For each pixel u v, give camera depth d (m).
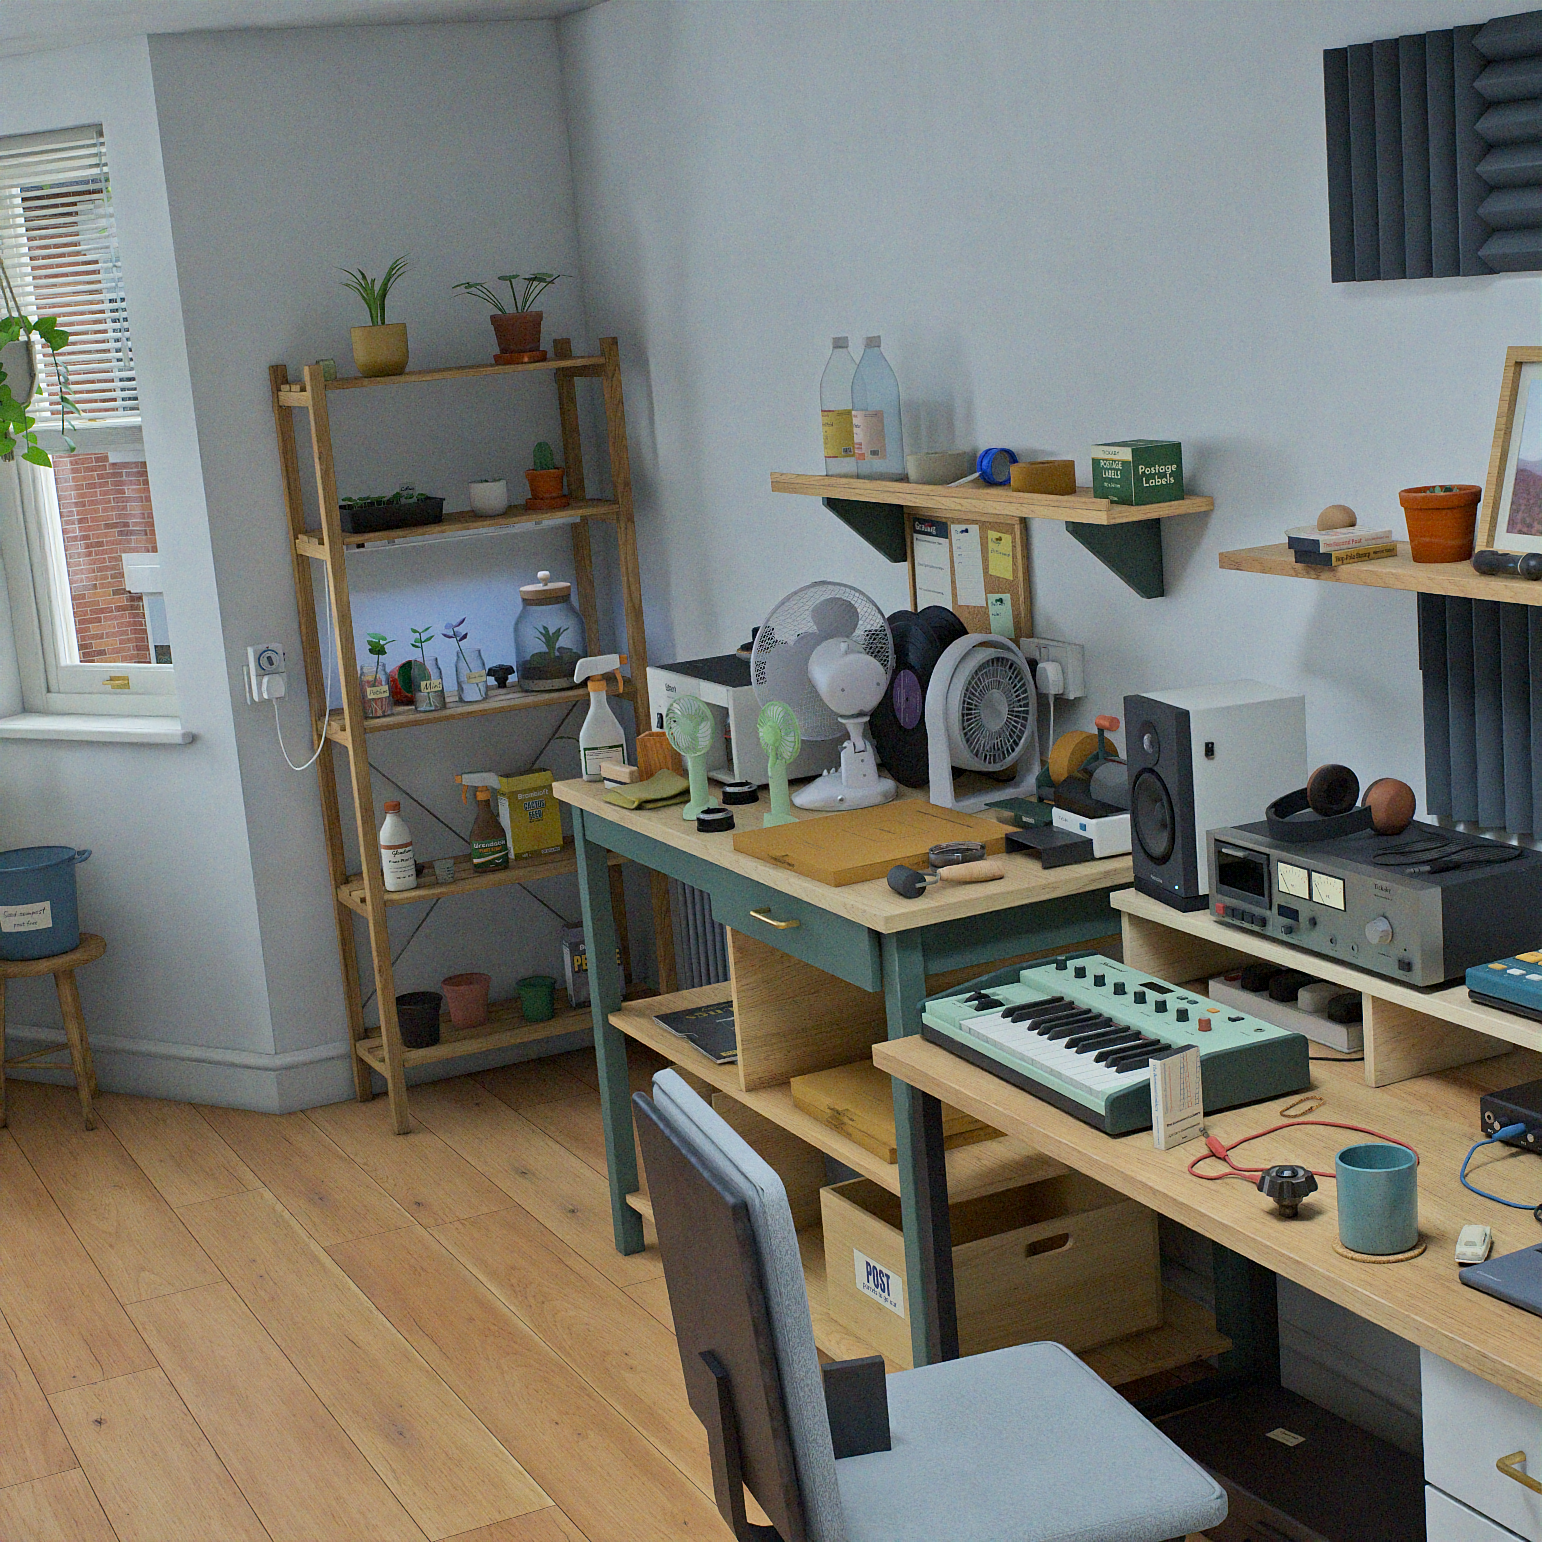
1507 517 3.044
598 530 5.880
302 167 5.461
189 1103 5.862
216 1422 4.169
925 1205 3.472
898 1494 2.754
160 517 5.549
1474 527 3.119
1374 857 3.119
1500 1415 2.387
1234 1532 3.470
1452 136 3.124
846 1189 4.054
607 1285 4.600
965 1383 3.004
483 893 5.882
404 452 5.650
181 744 5.622
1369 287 3.338
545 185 5.706
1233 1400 3.701
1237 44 3.505
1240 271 3.580
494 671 5.700
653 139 5.297
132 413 5.610
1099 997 3.330
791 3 4.655
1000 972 3.473
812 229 4.722
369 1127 5.586
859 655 4.131
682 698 4.161
